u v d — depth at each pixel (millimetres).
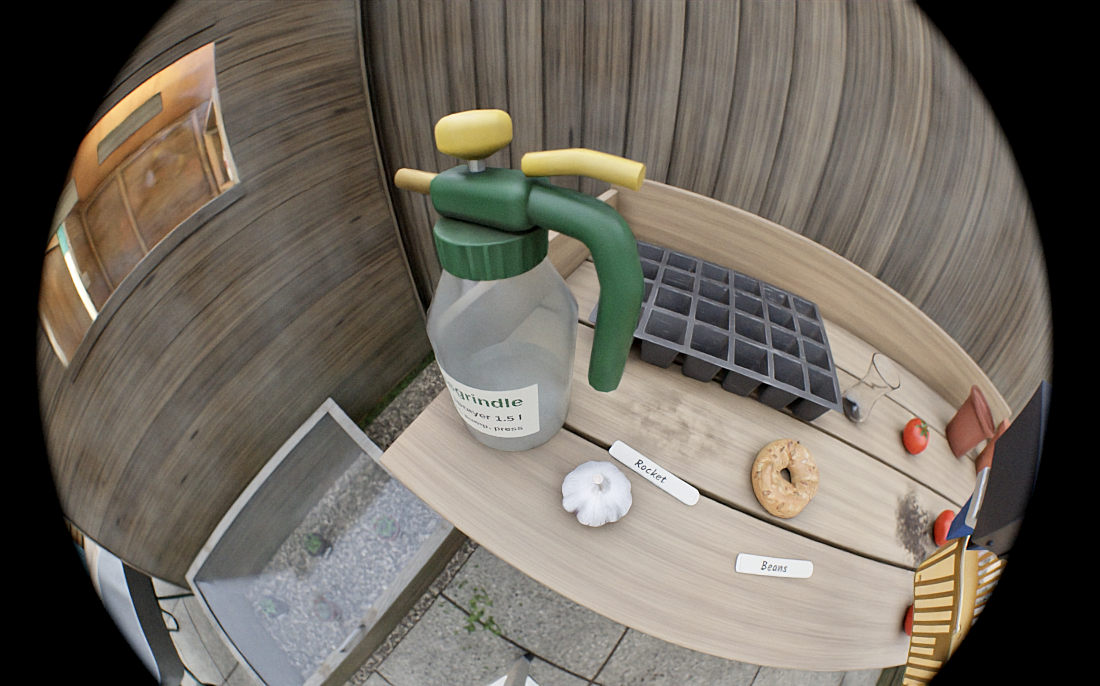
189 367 492
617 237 137
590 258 521
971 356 223
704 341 347
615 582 207
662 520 241
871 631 94
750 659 135
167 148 713
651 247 460
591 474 232
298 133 552
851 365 351
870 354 366
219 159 1268
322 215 759
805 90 274
